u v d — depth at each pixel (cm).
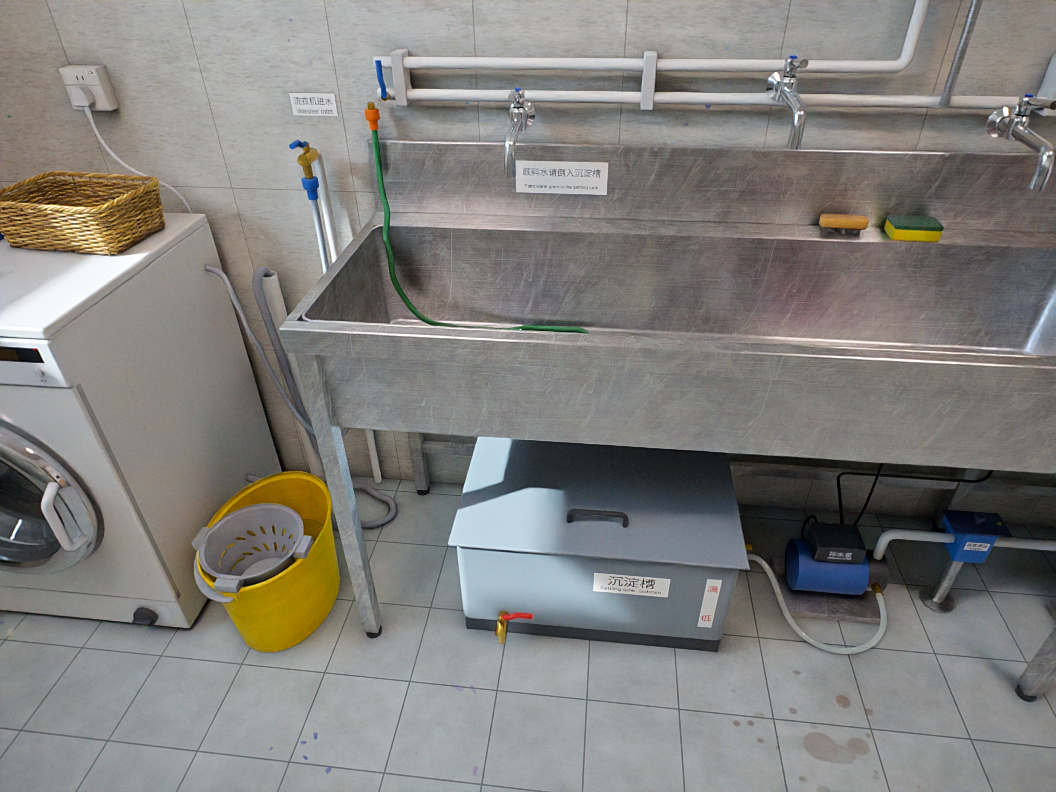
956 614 165.4
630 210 149.4
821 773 135.1
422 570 178.3
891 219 140.4
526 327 156.2
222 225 164.8
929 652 157.0
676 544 140.7
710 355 105.4
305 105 145.8
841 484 188.7
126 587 155.4
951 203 140.7
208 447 165.9
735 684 151.0
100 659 157.7
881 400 110.5
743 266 145.0
